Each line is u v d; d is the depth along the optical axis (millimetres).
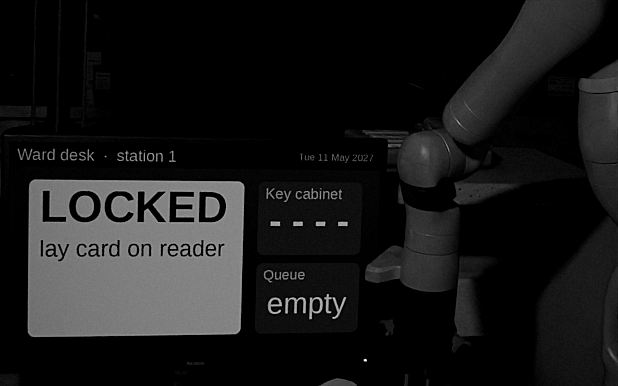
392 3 5317
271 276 1881
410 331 1789
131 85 8256
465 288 2280
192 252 1851
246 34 8360
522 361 2324
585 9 1435
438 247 1723
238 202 1859
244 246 1868
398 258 1792
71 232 1809
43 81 4579
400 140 2171
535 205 2061
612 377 1690
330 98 9182
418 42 5312
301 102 8703
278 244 1879
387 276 1766
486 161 2149
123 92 4522
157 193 1832
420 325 1789
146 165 1824
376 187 1905
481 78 1579
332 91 9176
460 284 2276
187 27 8265
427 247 1724
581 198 2073
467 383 2249
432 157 1670
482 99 1588
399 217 2278
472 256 2324
